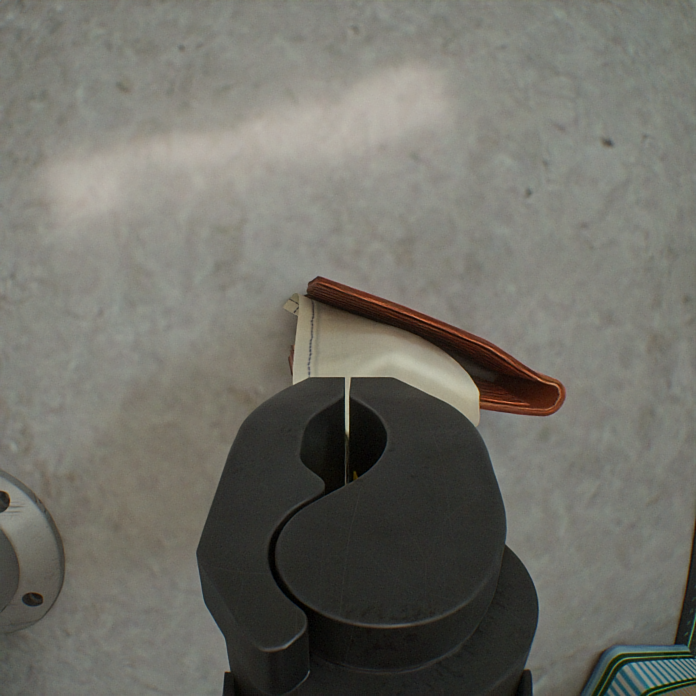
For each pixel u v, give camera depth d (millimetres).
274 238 352
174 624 364
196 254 351
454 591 113
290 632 106
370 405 185
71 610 363
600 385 360
